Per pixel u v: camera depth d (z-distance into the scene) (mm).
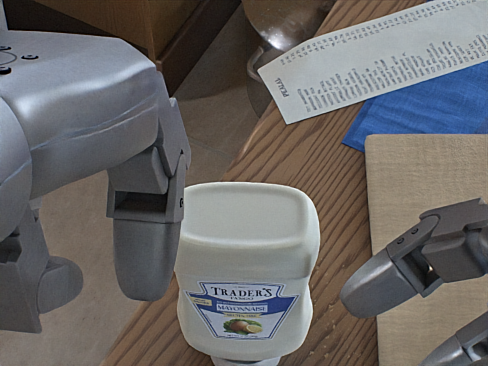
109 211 438
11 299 378
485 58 779
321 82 771
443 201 715
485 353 554
